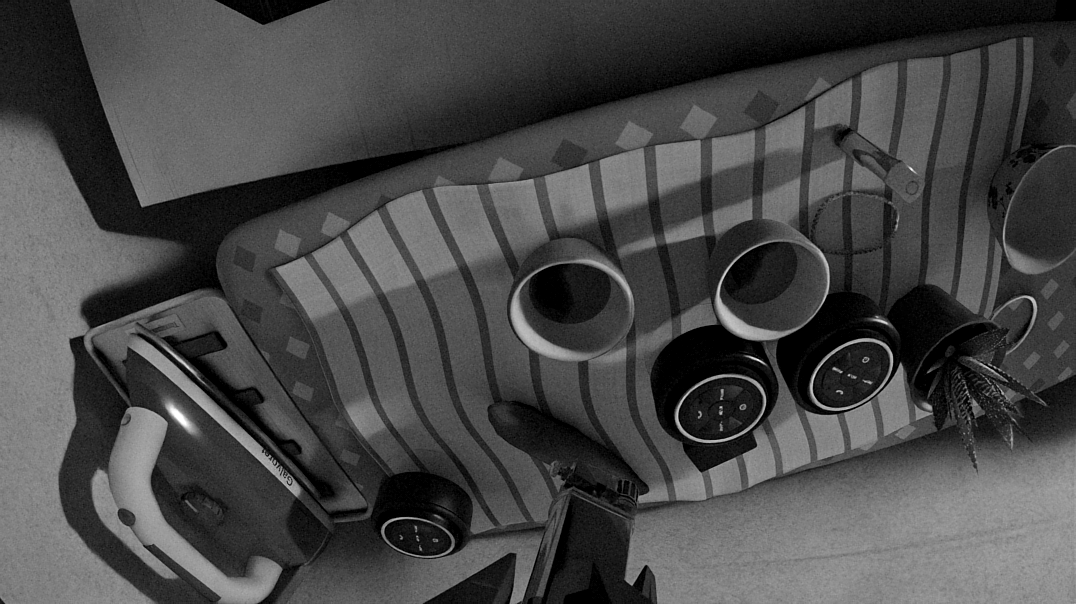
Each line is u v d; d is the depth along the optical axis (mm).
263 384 475
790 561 489
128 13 385
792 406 445
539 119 443
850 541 481
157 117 439
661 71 419
